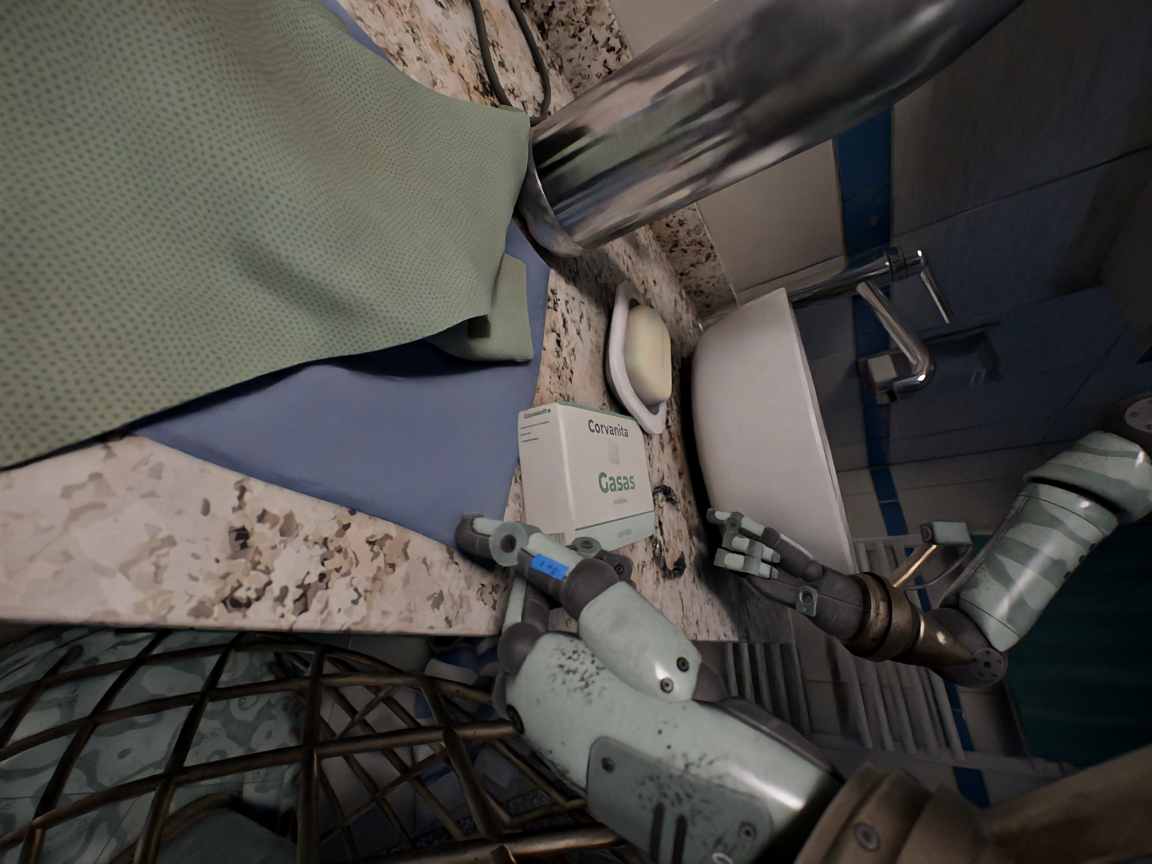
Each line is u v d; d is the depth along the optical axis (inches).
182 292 4.36
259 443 4.76
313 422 5.32
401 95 6.98
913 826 3.02
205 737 21.12
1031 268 23.86
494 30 11.83
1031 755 33.97
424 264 6.11
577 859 50.79
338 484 5.40
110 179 4.08
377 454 5.97
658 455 15.46
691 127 8.21
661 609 12.86
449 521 6.76
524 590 5.51
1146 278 20.52
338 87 6.13
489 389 8.31
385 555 5.80
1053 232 21.73
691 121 8.15
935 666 12.35
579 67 15.44
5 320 3.34
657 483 14.79
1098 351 30.18
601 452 9.24
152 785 9.97
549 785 13.33
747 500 15.12
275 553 4.71
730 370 16.12
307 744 10.27
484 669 43.66
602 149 8.93
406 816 35.38
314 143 5.38
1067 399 36.11
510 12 12.98
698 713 3.95
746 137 8.17
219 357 4.45
